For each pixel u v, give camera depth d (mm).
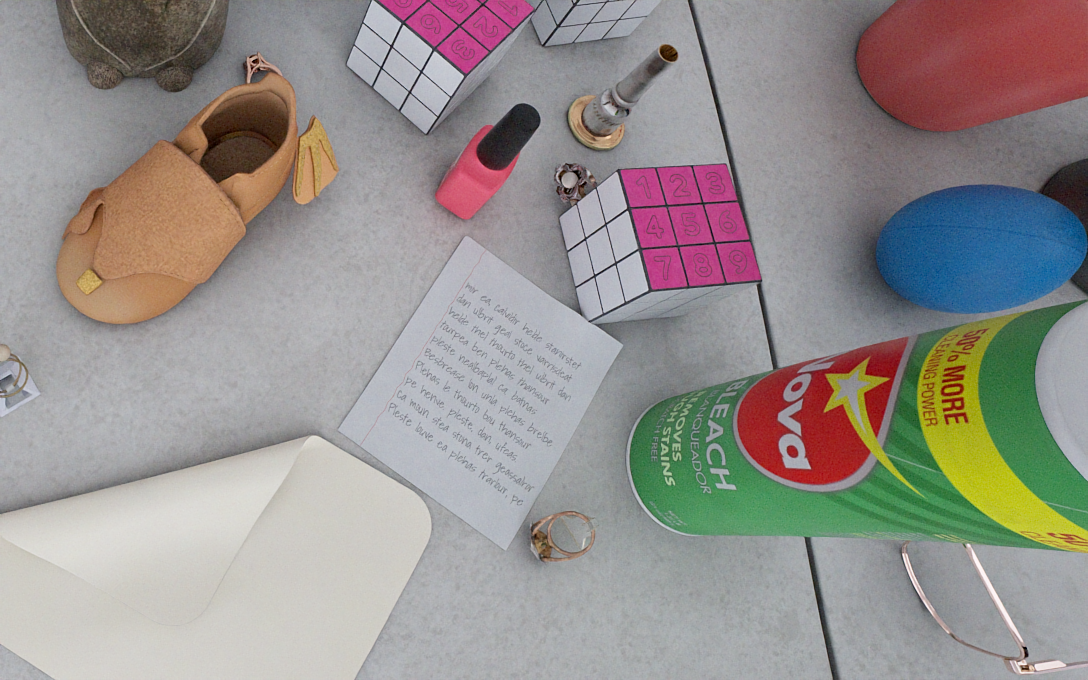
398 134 390
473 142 350
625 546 334
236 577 332
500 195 381
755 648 321
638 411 351
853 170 384
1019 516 187
